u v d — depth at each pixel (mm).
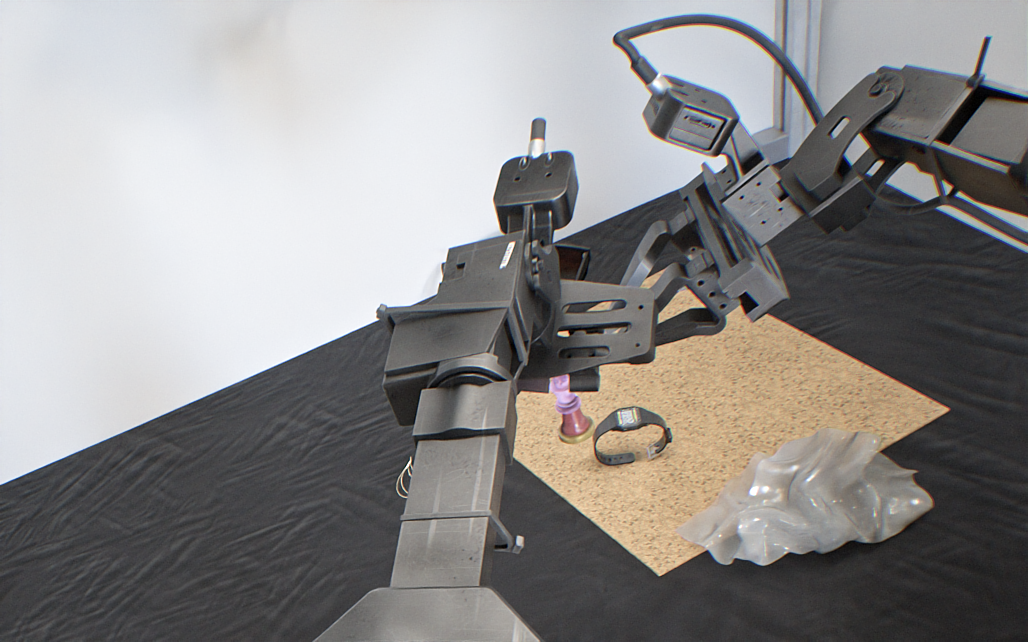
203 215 1308
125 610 1217
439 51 1254
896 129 588
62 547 1338
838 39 1297
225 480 1330
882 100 593
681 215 711
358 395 1366
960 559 919
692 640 949
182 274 1351
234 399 1450
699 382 1176
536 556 1076
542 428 1205
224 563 1220
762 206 649
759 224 657
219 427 1415
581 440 793
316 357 1458
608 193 1441
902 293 1178
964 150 564
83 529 1351
